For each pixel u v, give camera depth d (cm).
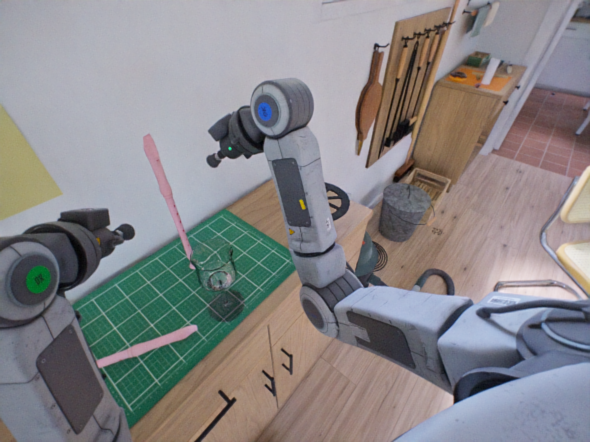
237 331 56.4
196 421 55.8
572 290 156.0
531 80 231.1
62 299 25.4
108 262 64.2
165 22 51.4
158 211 68.3
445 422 10.0
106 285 63.4
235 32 62.8
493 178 238.3
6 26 37.4
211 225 77.7
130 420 45.3
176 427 50.4
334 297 43.1
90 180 53.6
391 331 32.2
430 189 206.2
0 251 20.2
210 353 53.2
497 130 248.7
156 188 65.1
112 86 49.5
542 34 201.5
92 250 28.2
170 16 51.6
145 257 71.5
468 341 23.0
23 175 45.5
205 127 67.9
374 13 100.5
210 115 67.5
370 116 128.0
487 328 23.6
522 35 208.9
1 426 44.7
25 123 43.0
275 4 67.5
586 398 10.5
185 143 65.7
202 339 54.8
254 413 85.6
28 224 49.2
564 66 374.1
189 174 70.4
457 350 23.0
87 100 47.7
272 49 72.8
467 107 183.0
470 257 175.6
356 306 37.2
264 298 61.5
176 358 52.2
